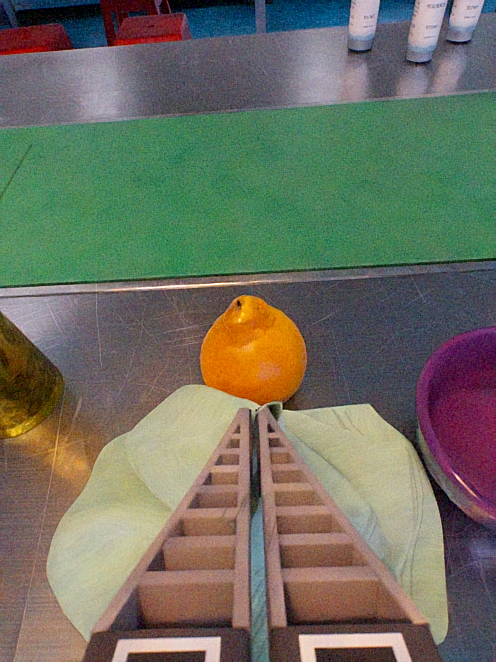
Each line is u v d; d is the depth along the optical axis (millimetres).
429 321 326
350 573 88
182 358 321
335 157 471
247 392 249
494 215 392
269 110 550
